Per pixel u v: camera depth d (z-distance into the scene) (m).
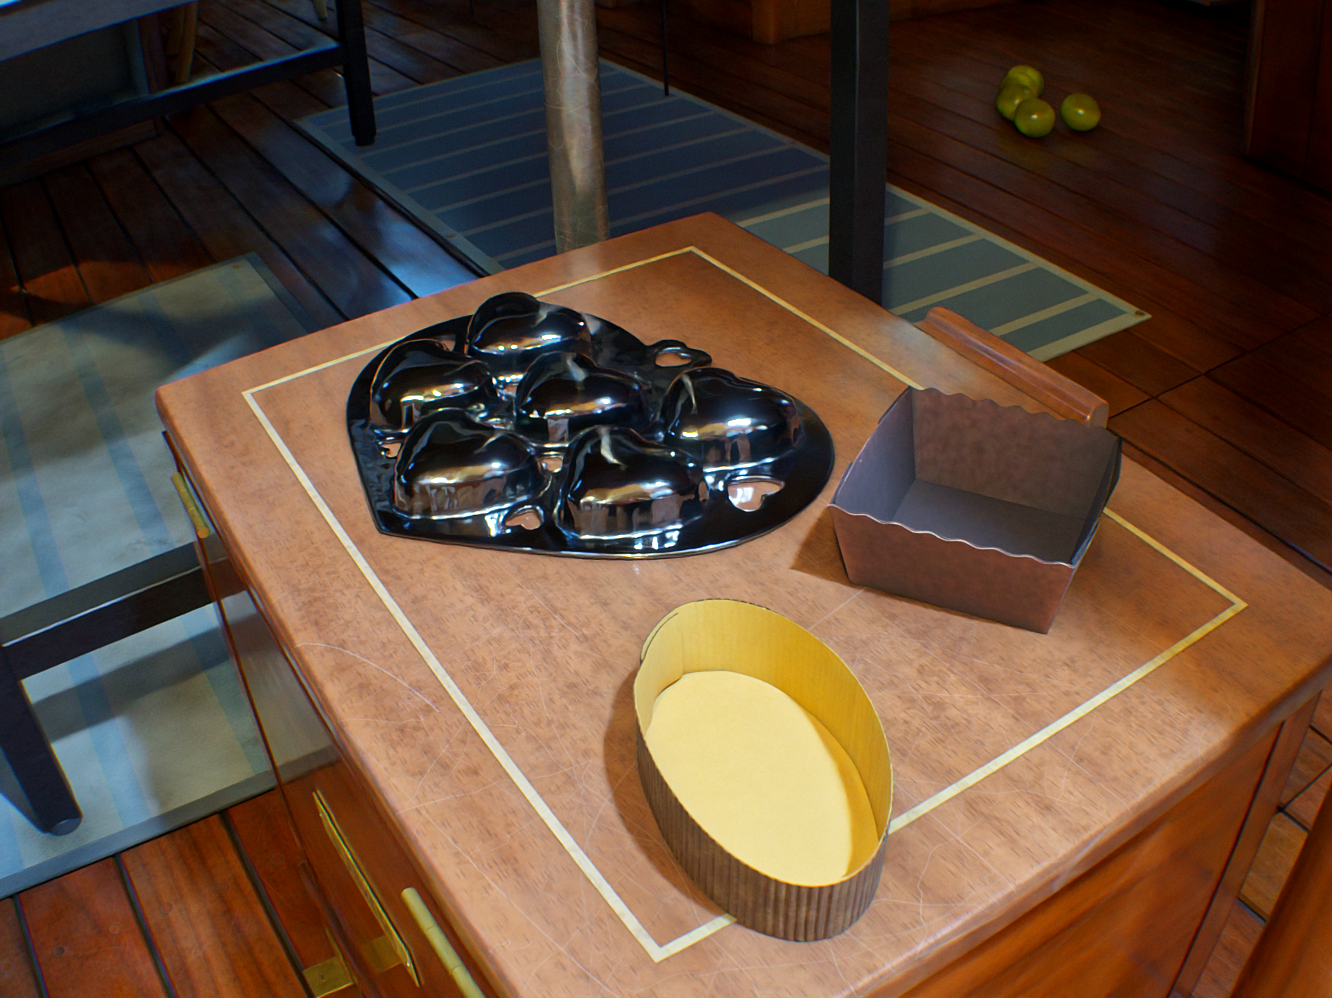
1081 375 1.620
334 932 0.911
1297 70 2.095
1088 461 0.574
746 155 2.265
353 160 2.351
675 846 0.433
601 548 0.576
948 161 2.237
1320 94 2.071
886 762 0.425
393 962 0.674
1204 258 1.908
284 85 2.840
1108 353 1.666
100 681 1.205
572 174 0.875
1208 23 3.168
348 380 0.715
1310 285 1.836
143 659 1.232
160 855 1.030
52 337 1.835
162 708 1.174
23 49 0.727
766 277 0.797
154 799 1.078
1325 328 1.722
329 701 0.509
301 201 2.210
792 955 0.404
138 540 1.397
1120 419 1.533
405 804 0.462
